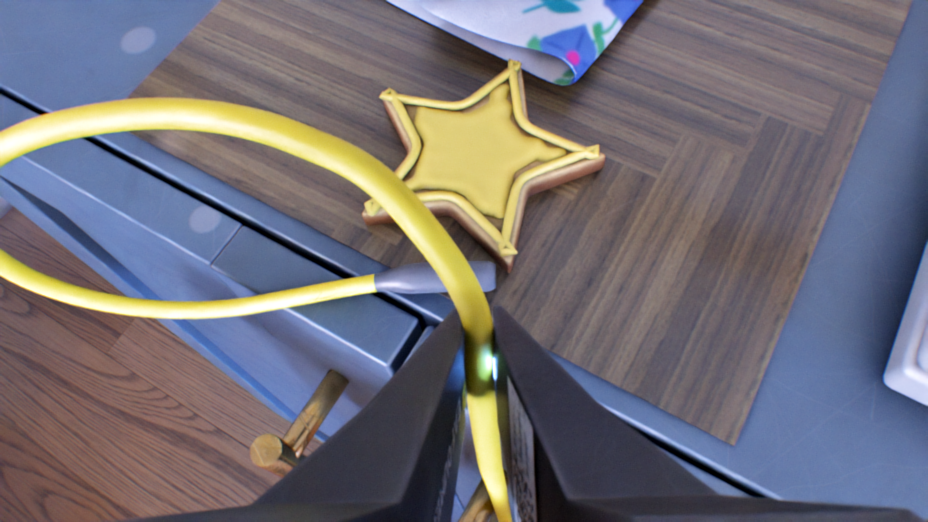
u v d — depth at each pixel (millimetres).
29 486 984
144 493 970
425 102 222
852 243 201
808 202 207
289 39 251
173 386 1040
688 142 220
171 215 223
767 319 191
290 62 246
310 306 205
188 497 963
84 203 249
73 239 397
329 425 663
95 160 236
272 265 213
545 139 213
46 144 123
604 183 215
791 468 174
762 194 209
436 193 206
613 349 190
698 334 191
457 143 214
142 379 1048
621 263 202
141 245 260
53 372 1063
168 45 256
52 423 1025
